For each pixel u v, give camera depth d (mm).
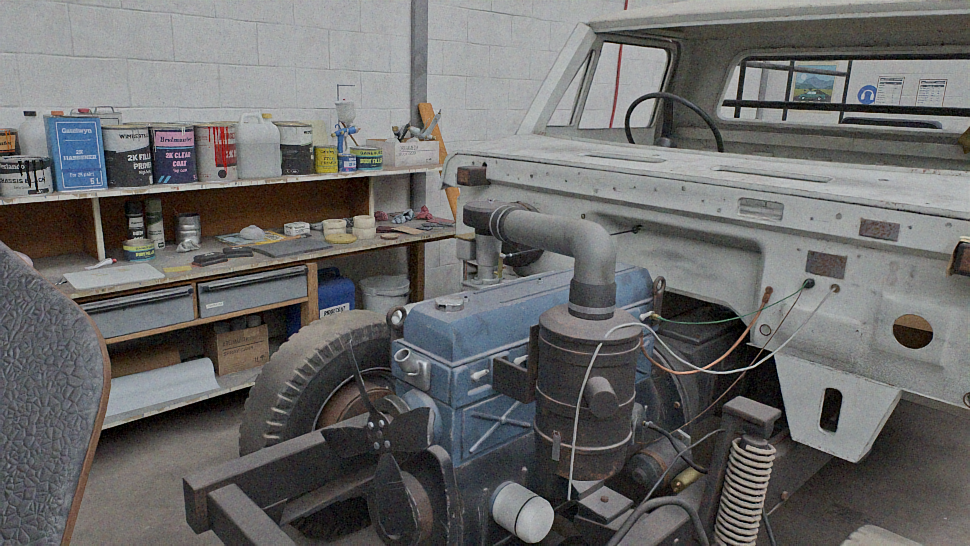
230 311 2783
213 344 3047
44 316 166
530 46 4597
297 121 3365
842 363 1681
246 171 2965
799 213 1671
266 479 1642
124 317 2490
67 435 154
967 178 1647
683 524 1459
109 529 2364
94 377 159
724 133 3309
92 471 2708
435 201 4275
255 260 2850
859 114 6727
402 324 1498
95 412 157
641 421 1713
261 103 3329
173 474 2706
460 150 2525
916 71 6334
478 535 1453
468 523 1421
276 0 3275
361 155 3371
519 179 2334
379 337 2255
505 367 1381
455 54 4143
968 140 2575
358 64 3671
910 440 3179
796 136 3066
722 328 2208
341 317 2279
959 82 6118
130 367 2905
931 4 1845
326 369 2133
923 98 6325
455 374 1341
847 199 1585
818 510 2611
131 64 2883
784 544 2405
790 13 2092
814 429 1752
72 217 2828
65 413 156
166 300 2587
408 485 1429
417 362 1391
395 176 4009
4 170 2334
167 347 3043
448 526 1395
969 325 1476
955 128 6194
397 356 1384
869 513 2603
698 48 3321
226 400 3349
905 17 2631
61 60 2700
